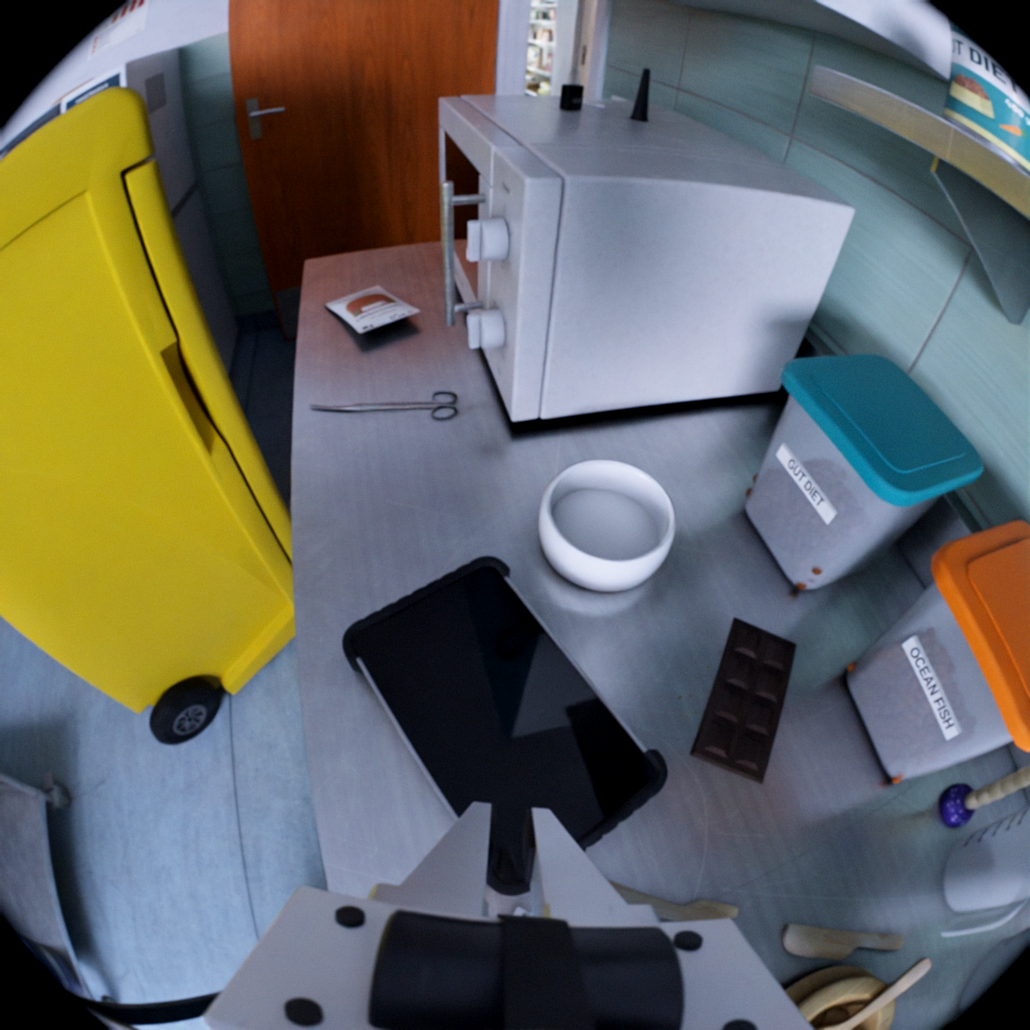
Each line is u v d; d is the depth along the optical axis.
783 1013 0.057
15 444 0.501
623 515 0.493
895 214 0.414
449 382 0.608
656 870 0.314
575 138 0.444
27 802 0.801
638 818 0.336
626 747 0.338
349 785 0.338
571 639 0.421
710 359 0.550
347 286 0.745
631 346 0.508
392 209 1.842
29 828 0.759
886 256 0.447
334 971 0.065
